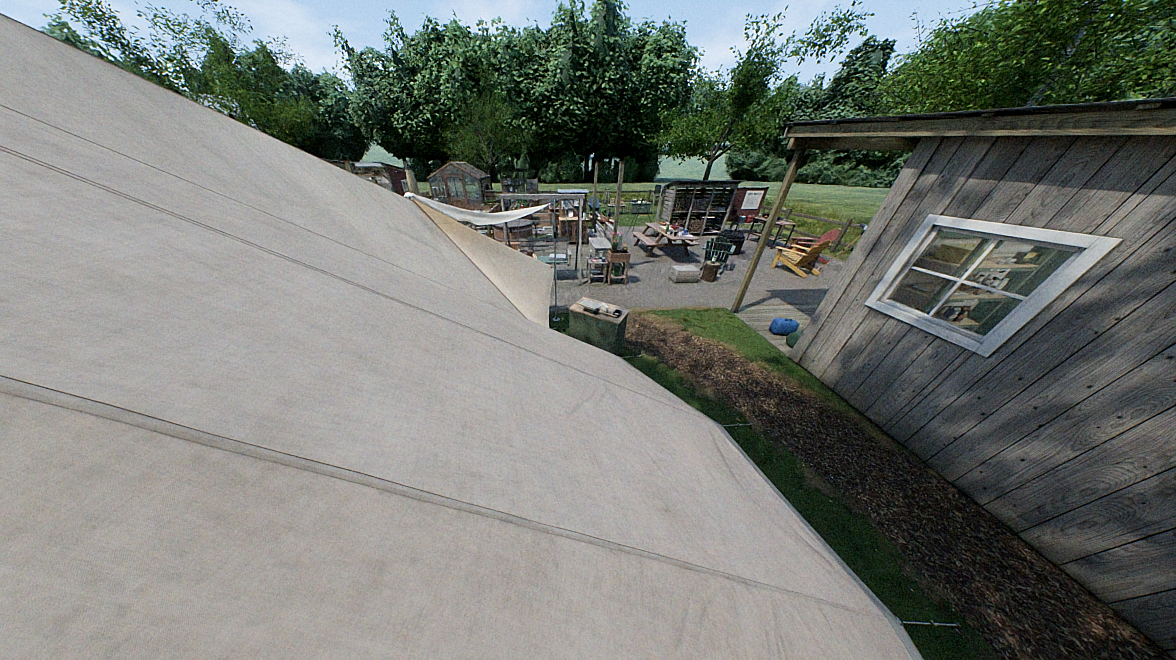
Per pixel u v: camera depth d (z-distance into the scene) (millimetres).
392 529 308
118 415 234
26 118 438
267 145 1202
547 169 37912
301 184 1237
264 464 273
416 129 36030
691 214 10623
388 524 308
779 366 3682
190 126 908
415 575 299
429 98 34291
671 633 468
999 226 2017
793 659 643
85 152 453
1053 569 1837
